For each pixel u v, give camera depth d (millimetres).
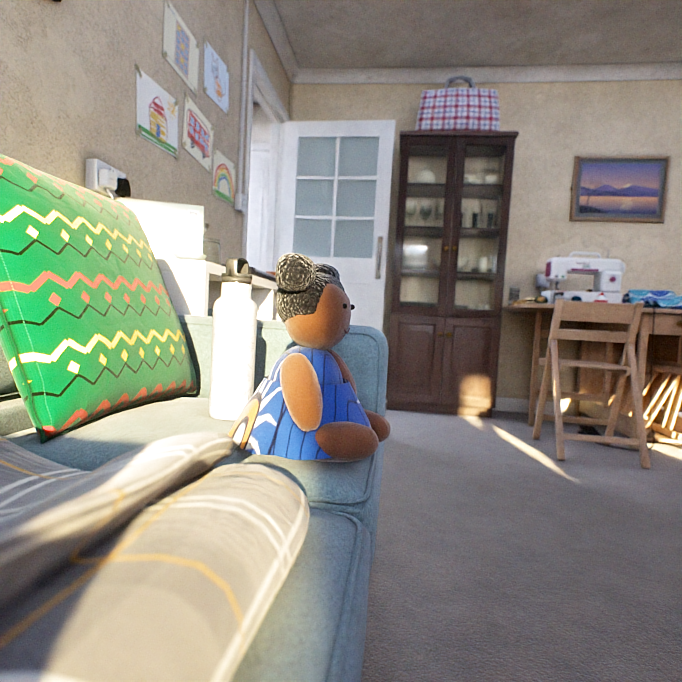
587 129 3431
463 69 3461
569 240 3475
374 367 1070
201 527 262
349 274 3499
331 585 358
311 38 3200
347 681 285
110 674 158
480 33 3052
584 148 3439
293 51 3368
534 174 3485
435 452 2326
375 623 1003
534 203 3493
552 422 3239
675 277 3404
